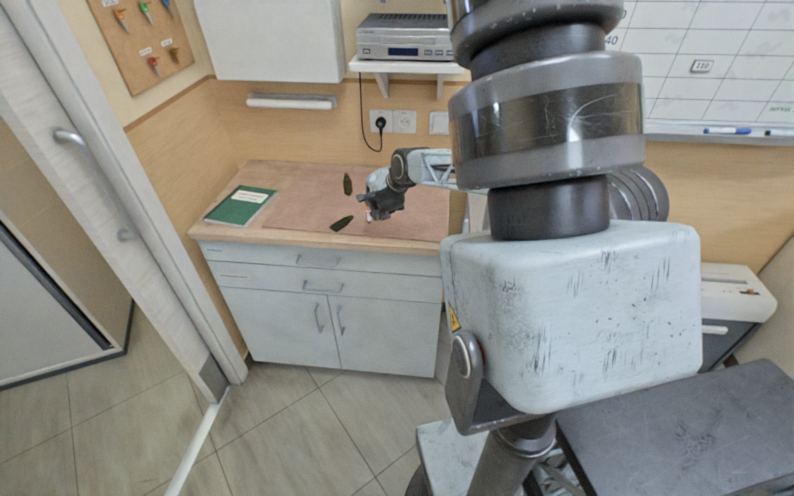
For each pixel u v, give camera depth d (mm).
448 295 306
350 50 1209
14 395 1680
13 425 1580
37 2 743
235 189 1326
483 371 254
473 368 237
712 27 1046
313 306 1377
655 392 433
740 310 1424
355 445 1507
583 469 374
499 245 237
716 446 388
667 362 222
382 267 1202
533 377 208
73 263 1592
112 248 1031
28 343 1606
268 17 1072
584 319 207
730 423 406
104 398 1665
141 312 2031
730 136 1156
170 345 1335
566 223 229
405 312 1340
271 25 1085
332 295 1324
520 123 206
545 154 205
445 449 835
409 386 1695
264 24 1085
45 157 842
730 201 1411
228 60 1164
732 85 1136
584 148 202
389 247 1115
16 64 769
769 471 371
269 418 1592
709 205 1432
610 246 207
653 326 217
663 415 413
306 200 1284
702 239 1537
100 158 949
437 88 1155
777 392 432
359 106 1328
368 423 1572
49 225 1499
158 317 1227
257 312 1440
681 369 224
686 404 422
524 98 203
